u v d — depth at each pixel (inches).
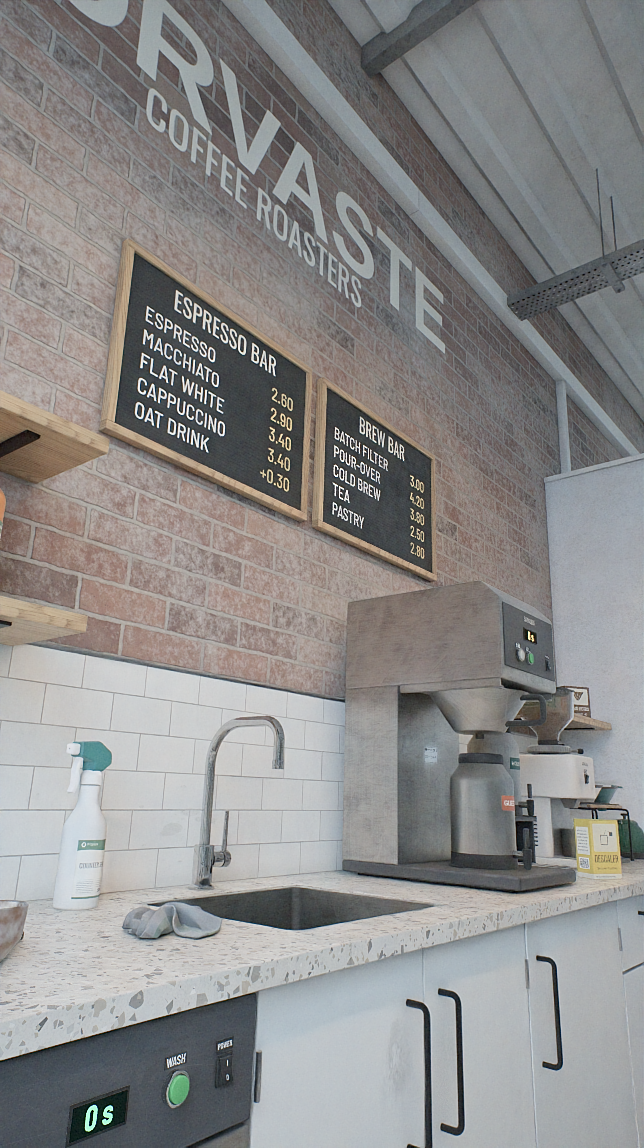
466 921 48.91
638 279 154.13
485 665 68.48
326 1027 38.19
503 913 53.00
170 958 34.50
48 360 59.00
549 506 140.95
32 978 30.42
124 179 68.56
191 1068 30.93
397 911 56.62
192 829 62.41
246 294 79.93
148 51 73.81
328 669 80.98
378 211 106.50
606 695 125.84
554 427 152.26
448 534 108.21
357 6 104.65
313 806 74.89
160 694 61.94
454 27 107.03
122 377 63.59
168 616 64.46
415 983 44.80
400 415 102.45
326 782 77.07
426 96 117.26
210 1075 31.62
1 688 51.34
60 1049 26.74
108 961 33.63
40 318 59.05
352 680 77.78
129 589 61.64
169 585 65.09
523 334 141.56
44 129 62.37
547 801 90.76
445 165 128.17
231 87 83.55
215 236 77.40
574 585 134.05
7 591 53.23
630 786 120.07
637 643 124.70
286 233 87.57
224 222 78.91
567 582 135.02
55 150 62.91
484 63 111.97
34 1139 25.61
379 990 42.01
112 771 57.21
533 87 113.95
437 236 117.71
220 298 76.48
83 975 31.06
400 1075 42.31
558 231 143.67
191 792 62.92
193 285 71.98
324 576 83.03
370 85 110.46
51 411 58.46
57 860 52.64
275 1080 34.97
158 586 64.11
